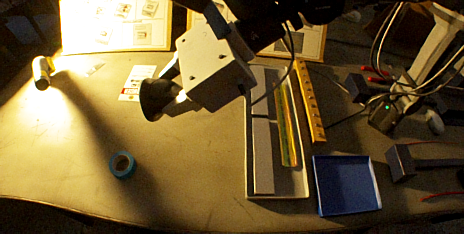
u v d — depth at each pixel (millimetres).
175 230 379
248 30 276
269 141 497
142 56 666
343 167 480
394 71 757
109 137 482
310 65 702
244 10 248
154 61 654
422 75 388
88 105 532
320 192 441
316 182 446
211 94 289
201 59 286
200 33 313
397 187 457
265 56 707
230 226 393
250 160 476
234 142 506
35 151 428
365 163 490
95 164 436
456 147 550
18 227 939
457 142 563
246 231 390
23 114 490
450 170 494
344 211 416
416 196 442
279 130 520
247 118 543
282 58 709
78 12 602
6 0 1251
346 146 522
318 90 633
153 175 440
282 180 453
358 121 576
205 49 290
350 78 627
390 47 880
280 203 428
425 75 383
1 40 1713
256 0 238
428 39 349
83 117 508
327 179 460
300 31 669
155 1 615
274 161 479
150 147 478
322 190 444
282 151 487
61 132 472
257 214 411
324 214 412
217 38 281
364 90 590
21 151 422
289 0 248
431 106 660
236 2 240
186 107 314
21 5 1388
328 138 533
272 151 493
